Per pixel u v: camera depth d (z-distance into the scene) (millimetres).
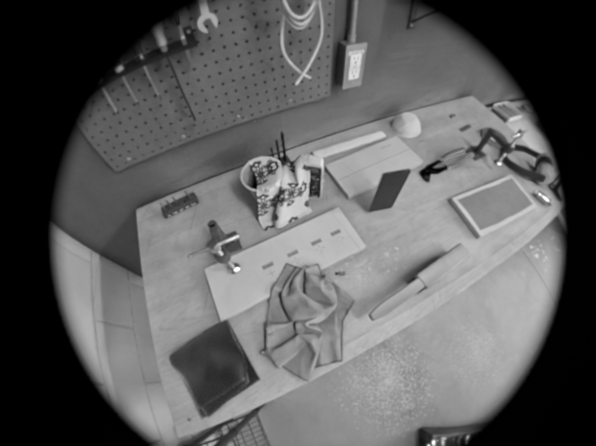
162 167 619
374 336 501
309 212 656
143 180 620
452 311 1367
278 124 684
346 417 1126
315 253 577
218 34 403
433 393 1159
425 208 657
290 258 572
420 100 857
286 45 481
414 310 525
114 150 488
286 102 607
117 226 700
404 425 1092
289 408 1153
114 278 787
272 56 490
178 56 403
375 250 598
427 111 880
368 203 669
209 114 539
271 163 597
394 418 1112
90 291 633
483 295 1404
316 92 620
